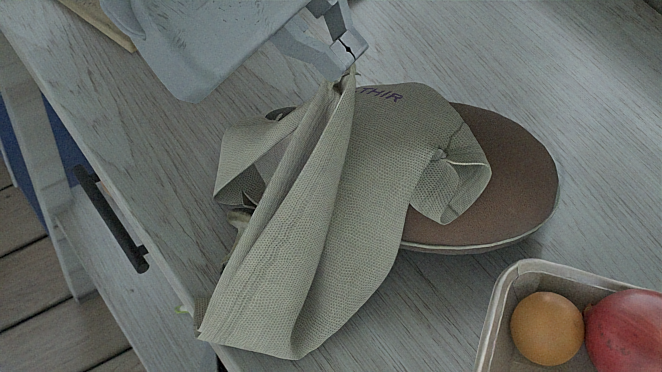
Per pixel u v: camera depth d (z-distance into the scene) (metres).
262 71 0.972
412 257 0.839
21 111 1.492
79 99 0.953
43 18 1.022
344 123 0.710
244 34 0.633
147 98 0.953
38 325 1.822
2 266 1.901
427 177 0.777
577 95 0.948
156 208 0.873
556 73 0.966
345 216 0.790
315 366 0.778
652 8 1.020
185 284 0.825
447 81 0.961
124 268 1.599
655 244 0.844
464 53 0.984
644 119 0.929
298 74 0.969
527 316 0.749
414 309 0.808
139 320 1.541
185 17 0.618
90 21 1.011
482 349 0.736
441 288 0.820
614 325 0.724
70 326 1.820
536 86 0.956
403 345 0.789
